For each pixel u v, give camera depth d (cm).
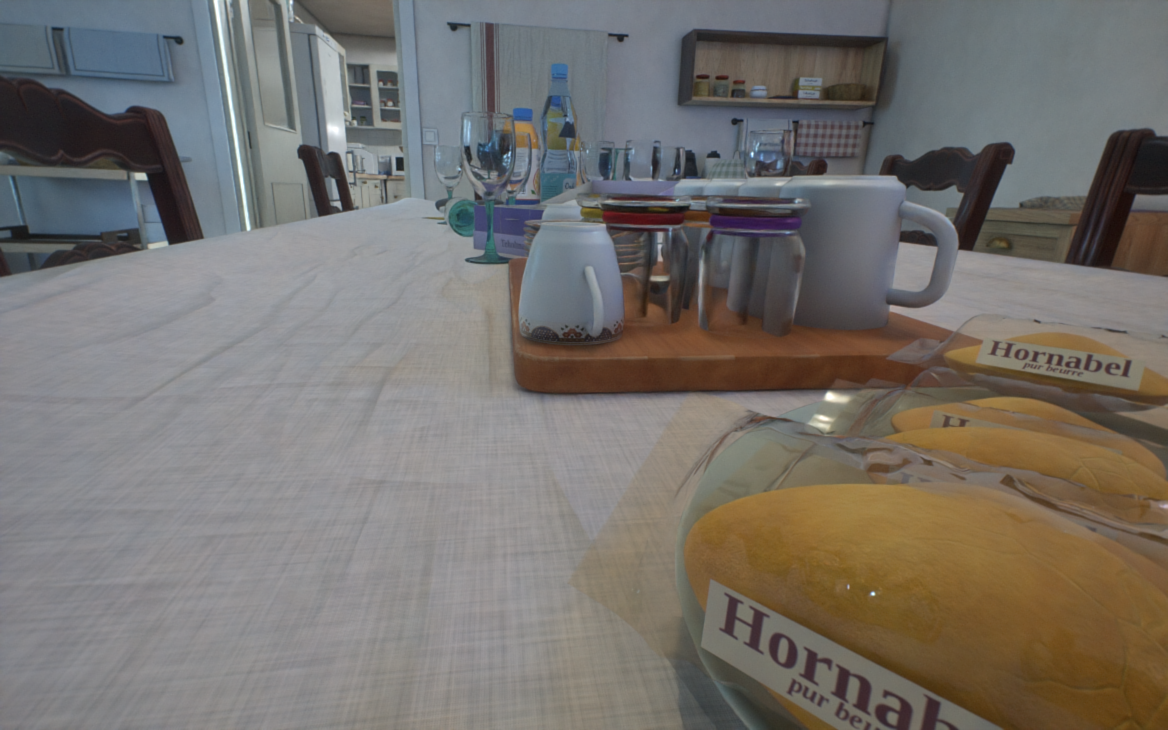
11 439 24.5
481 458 23.9
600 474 22.8
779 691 9.2
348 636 14.6
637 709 12.7
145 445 24.5
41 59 297.9
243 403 29.2
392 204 208.2
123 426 26.2
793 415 23.5
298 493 21.0
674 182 103.6
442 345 40.3
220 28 313.2
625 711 12.7
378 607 15.5
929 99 322.1
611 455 24.4
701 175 348.9
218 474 22.2
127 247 81.3
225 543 18.1
